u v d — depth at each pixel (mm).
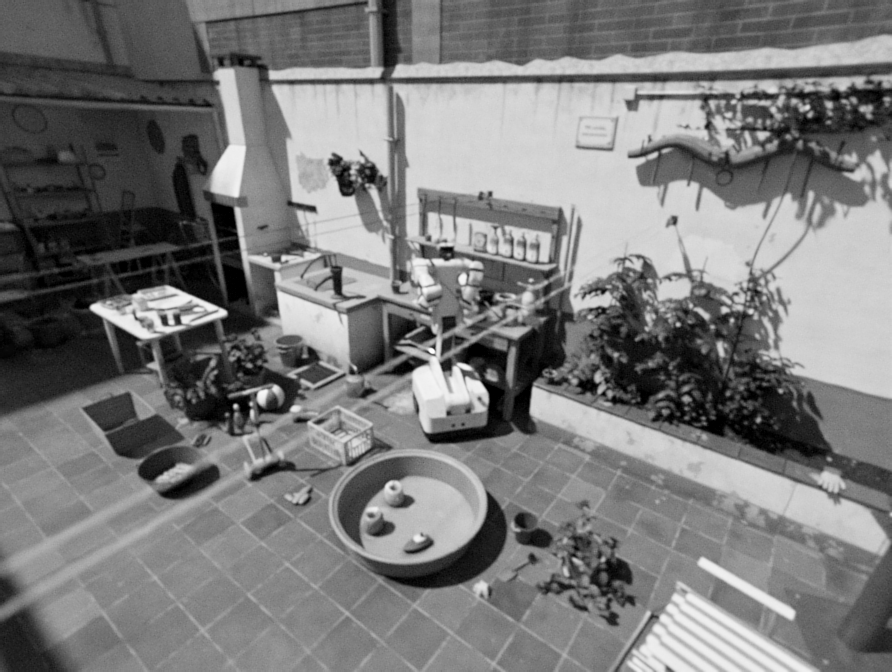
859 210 2751
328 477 3451
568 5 3316
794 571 2841
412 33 4086
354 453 3687
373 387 4586
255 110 5402
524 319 3980
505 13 3583
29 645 2357
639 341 3427
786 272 3048
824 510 2885
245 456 3630
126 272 7472
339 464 3580
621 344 3874
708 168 3107
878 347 2909
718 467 3177
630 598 2645
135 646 2350
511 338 3766
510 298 4222
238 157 5447
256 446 3628
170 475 3363
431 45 4019
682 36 2999
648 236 3469
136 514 3091
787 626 2535
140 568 2736
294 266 5409
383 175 4673
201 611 2513
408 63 4216
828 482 2841
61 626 2437
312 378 4649
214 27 5577
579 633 2458
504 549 2922
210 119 6152
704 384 3414
